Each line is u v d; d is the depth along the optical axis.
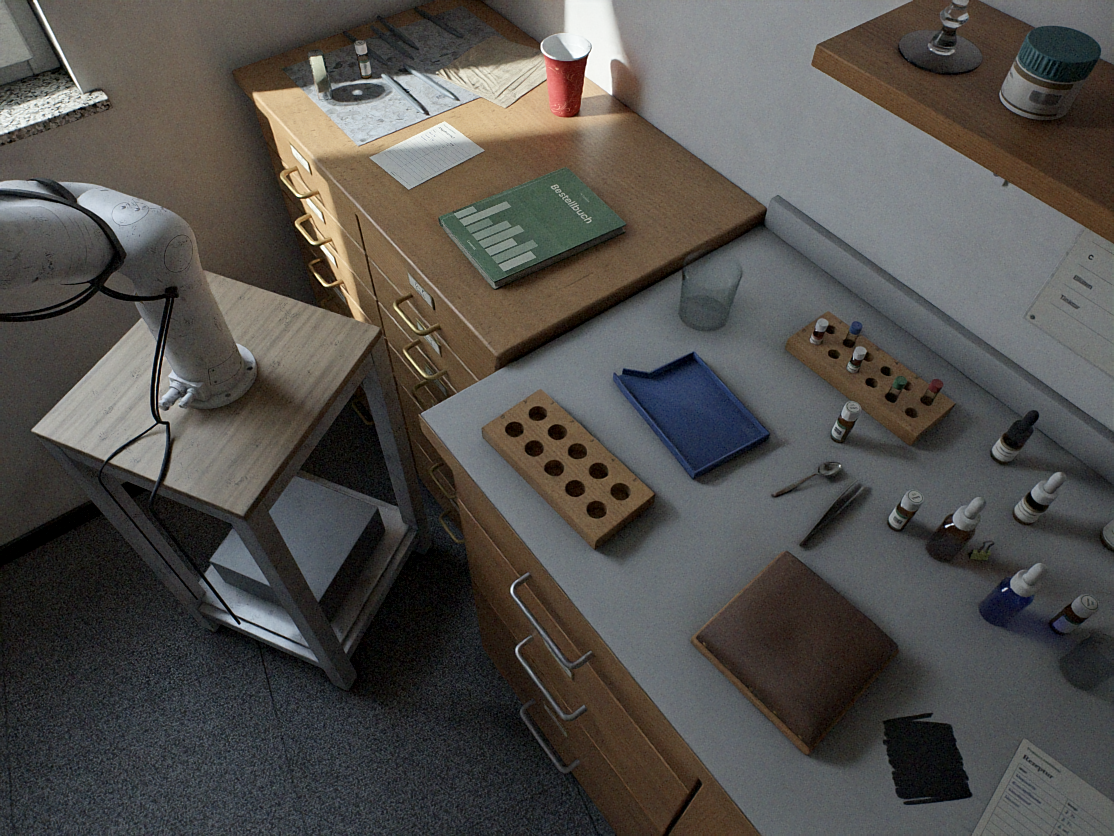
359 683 1.705
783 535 0.909
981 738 0.780
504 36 1.499
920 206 1.002
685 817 0.993
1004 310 0.977
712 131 1.236
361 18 1.531
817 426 0.999
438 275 1.122
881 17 0.803
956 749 0.773
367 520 1.652
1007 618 0.853
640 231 1.181
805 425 1.000
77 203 0.996
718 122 1.217
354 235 1.341
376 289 1.392
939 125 0.710
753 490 0.944
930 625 0.847
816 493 0.942
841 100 1.021
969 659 0.826
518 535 0.908
